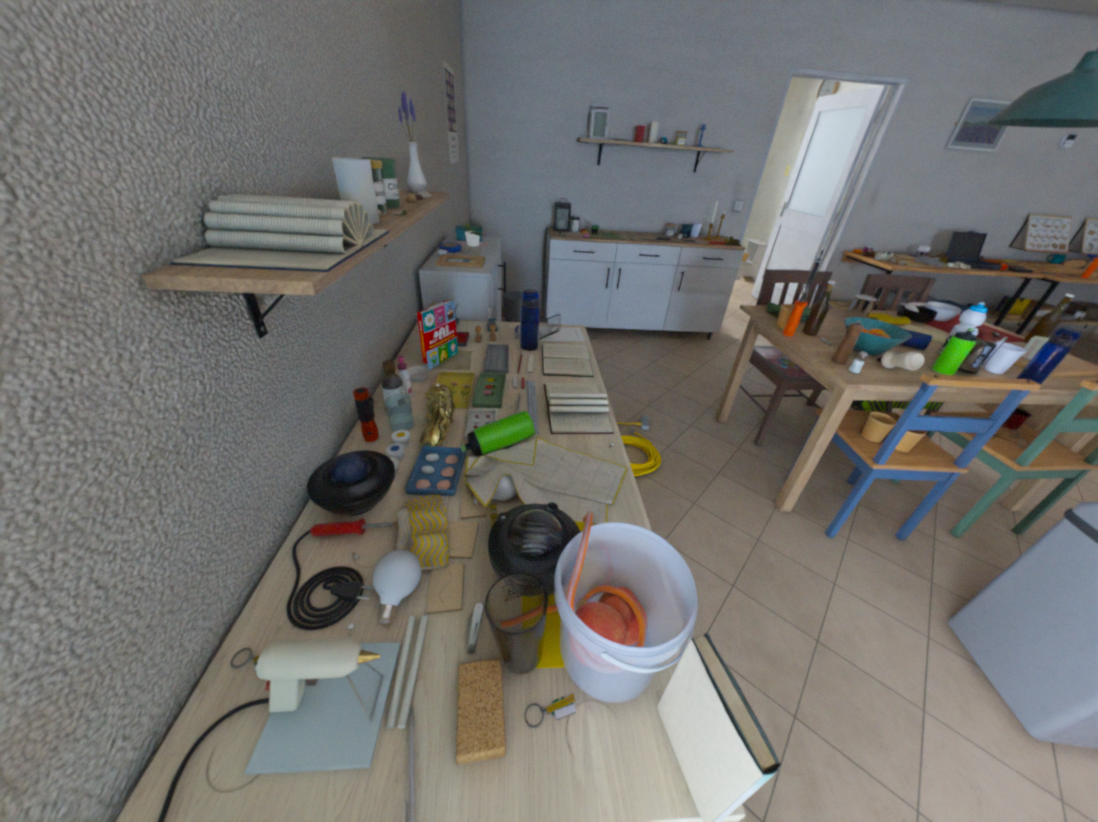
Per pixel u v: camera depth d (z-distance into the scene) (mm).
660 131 3159
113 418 456
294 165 804
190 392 562
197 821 459
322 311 930
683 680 502
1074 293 4147
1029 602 1246
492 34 2788
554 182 3309
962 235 3520
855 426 1806
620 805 493
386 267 1362
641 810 490
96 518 440
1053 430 1537
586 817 482
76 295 415
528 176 3274
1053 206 3654
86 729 434
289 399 804
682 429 2478
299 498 849
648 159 3259
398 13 1432
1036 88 1413
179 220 538
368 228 705
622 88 2996
